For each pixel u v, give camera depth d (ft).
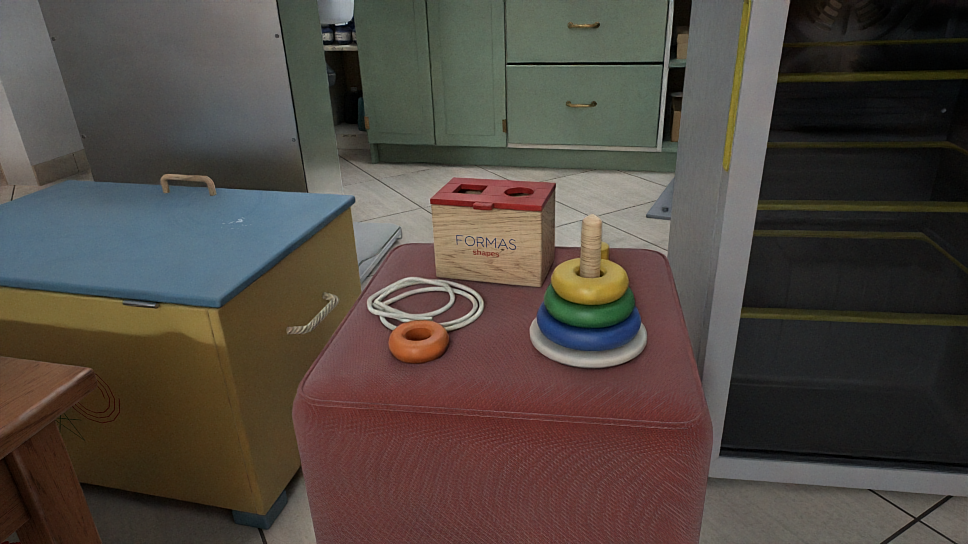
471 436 2.020
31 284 2.927
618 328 2.117
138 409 3.108
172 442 3.149
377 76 8.653
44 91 8.811
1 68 8.227
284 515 3.343
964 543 3.052
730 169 2.714
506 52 8.168
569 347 2.134
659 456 1.940
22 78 8.501
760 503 3.305
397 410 2.051
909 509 3.243
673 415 1.950
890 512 3.229
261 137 4.443
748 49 2.510
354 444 2.098
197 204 3.800
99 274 2.951
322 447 2.127
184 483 3.259
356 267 3.999
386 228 6.689
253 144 4.477
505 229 2.593
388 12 8.261
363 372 2.167
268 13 4.073
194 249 3.180
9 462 1.914
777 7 2.436
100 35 4.343
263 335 3.069
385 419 2.055
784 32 2.468
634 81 7.876
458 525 2.184
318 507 2.262
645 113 8.001
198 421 3.039
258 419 3.084
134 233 3.406
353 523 2.254
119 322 2.891
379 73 8.629
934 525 3.150
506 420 2.002
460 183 2.799
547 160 8.757
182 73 4.350
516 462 2.031
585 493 2.043
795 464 3.299
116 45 4.352
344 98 10.452
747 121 2.623
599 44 7.798
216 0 4.099
